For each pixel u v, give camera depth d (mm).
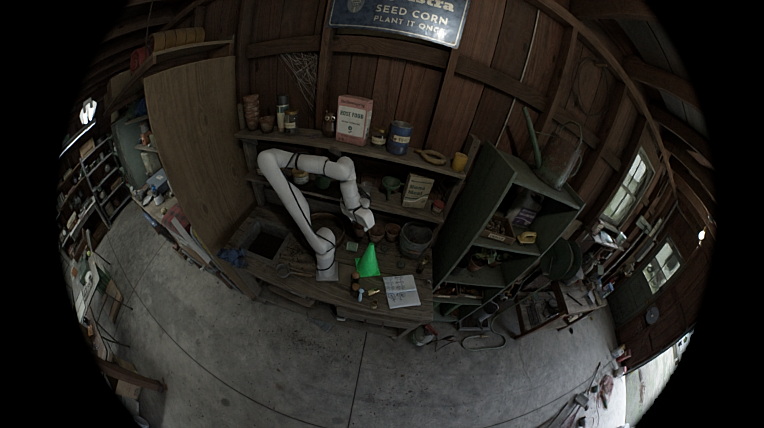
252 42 667
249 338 1144
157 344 529
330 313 1406
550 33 448
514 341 1479
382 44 676
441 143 1010
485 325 1608
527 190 872
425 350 1418
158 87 272
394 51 694
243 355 1000
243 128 874
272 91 891
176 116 449
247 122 805
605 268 1566
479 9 499
